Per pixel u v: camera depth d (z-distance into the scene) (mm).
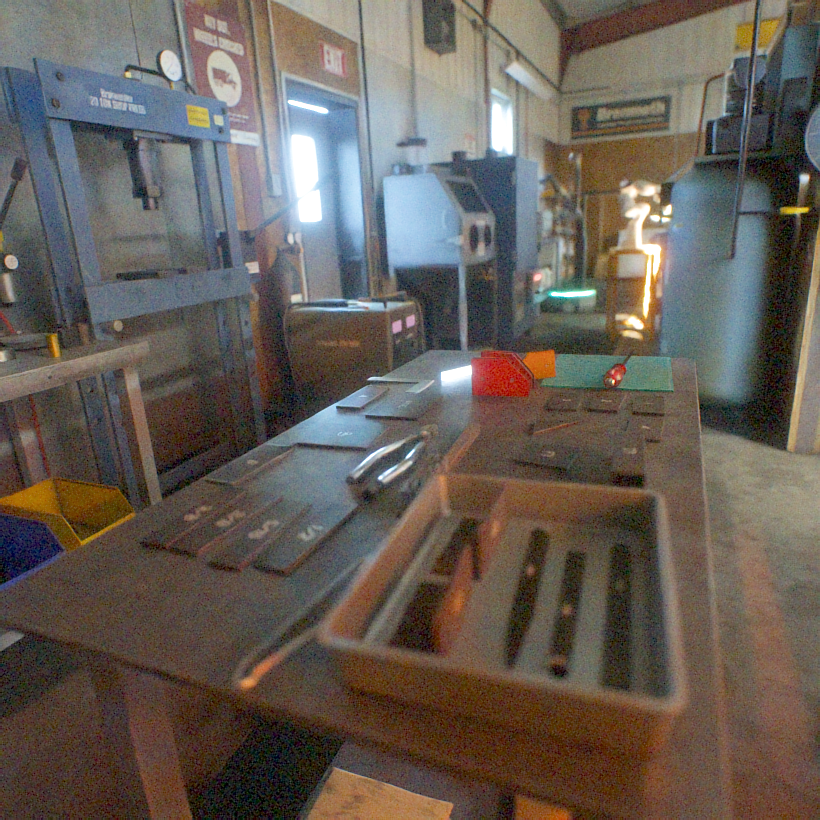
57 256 2046
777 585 1952
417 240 4563
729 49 9862
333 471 847
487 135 7206
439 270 4657
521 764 377
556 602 527
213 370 3173
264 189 3453
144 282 2207
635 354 5189
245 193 3306
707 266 3089
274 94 3476
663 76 9760
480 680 393
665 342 3424
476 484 680
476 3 6566
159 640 513
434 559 604
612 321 5625
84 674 1726
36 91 1958
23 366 1600
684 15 9878
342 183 4518
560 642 457
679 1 9849
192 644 505
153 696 671
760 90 2823
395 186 4506
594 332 6245
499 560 596
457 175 5065
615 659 438
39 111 1971
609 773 368
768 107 3068
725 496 2566
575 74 10841
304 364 3297
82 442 2491
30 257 2236
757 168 2925
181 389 2975
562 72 10819
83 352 1753
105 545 677
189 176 2924
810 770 1312
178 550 651
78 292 2148
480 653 470
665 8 9950
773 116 2878
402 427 1014
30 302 2248
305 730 1490
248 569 613
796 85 2698
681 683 368
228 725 1518
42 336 1916
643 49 10324
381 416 1063
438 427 1004
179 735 1496
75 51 2342
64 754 1459
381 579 529
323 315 3156
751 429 3312
